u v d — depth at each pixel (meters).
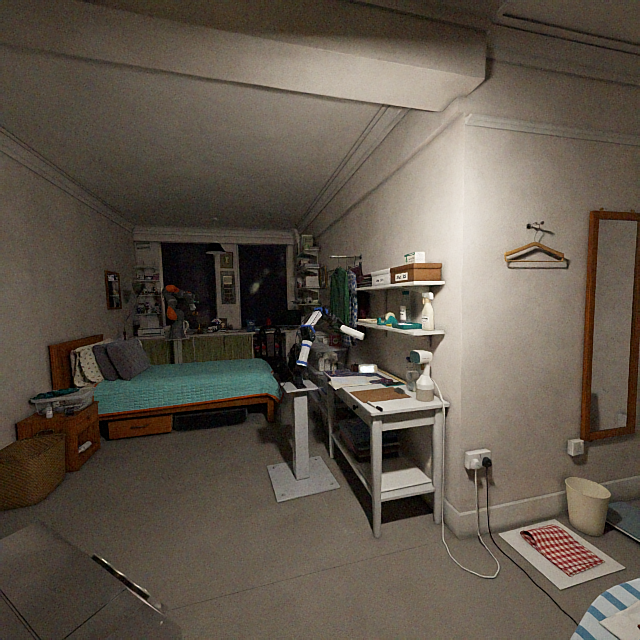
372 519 1.879
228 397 3.217
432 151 1.830
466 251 1.623
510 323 1.726
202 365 3.773
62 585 0.666
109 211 4.240
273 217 4.830
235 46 1.216
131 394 3.005
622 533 1.741
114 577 0.679
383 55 1.305
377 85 1.452
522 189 1.684
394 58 1.318
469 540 1.708
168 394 3.082
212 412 3.320
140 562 1.618
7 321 2.380
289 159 2.866
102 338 3.768
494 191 1.641
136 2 1.074
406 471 1.980
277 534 1.778
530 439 1.818
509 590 1.421
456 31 1.381
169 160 2.842
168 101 2.020
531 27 1.530
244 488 2.218
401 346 2.275
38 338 2.723
